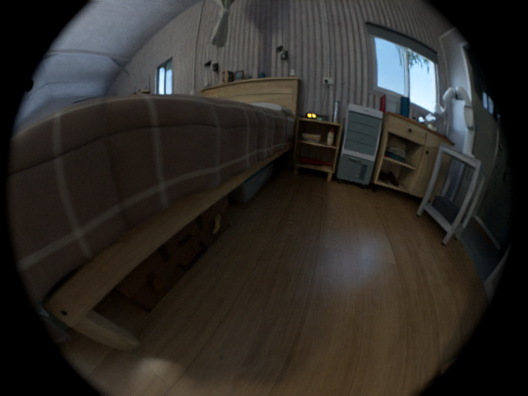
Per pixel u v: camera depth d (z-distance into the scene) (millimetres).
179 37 1378
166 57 1659
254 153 558
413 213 824
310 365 196
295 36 1005
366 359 157
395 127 804
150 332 230
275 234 703
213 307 370
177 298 372
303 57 1130
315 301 393
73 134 65
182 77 1770
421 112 772
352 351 202
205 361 201
